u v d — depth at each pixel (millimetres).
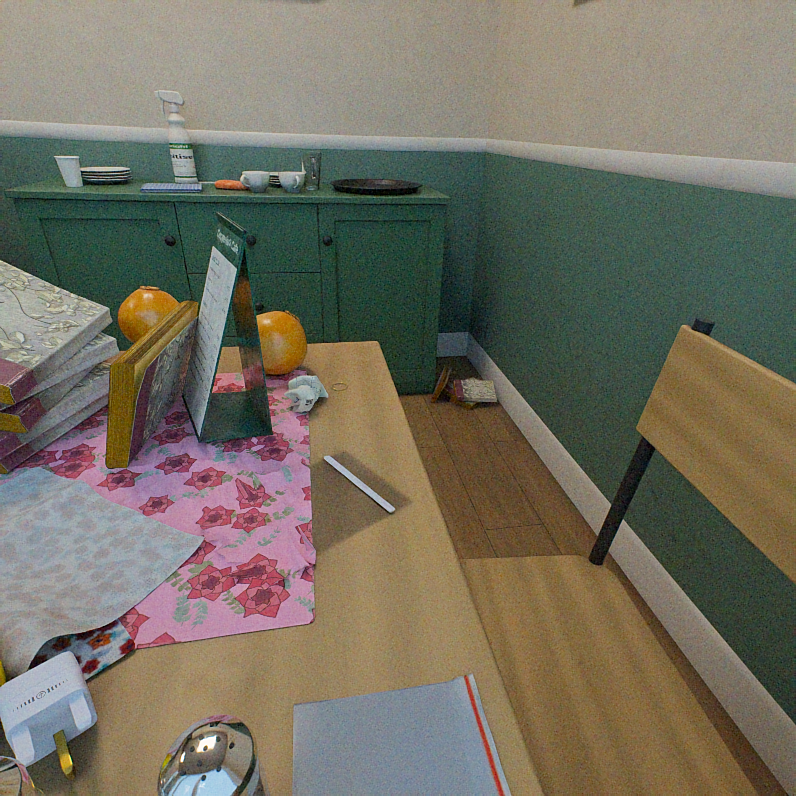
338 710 284
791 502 470
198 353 527
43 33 1773
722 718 1037
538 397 1810
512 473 1727
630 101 1232
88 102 1876
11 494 434
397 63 1978
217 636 322
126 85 1871
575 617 683
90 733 273
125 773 257
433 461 1776
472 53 2007
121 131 1925
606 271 1360
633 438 1287
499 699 292
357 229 1839
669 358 638
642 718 572
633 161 1221
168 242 1716
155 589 352
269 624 330
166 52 1847
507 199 1983
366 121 2049
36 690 259
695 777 525
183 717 280
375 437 529
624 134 1259
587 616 685
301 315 1942
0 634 295
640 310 1231
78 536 392
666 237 1132
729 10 954
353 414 570
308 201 1749
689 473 590
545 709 576
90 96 1869
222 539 393
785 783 932
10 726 245
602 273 1378
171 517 415
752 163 913
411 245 1899
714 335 1015
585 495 1522
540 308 1753
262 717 280
